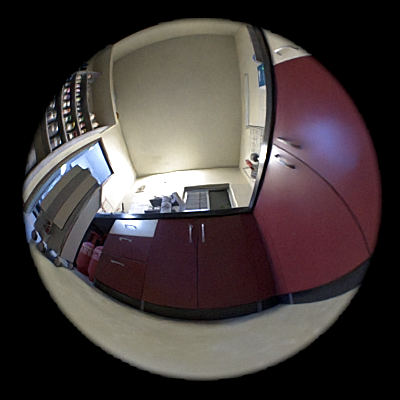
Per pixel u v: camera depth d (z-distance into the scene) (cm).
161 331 17.0
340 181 12.6
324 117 11.0
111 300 31.0
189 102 171.1
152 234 80.3
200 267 59.9
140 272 56.1
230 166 283.1
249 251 64.2
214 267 59.2
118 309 23.3
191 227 83.4
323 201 20.5
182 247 71.3
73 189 42.7
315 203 24.4
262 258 58.7
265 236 64.0
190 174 266.8
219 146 245.1
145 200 203.9
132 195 222.2
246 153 212.4
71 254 36.1
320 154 18.9
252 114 143.1
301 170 30.3
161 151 247.7
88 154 208.7
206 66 107.7
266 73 22.3
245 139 202.6
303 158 27.8
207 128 214.6
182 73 118.9
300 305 17.1
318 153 19.7
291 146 33.1
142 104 159.0
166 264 61.8
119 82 96.4
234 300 41.8
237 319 30.9
